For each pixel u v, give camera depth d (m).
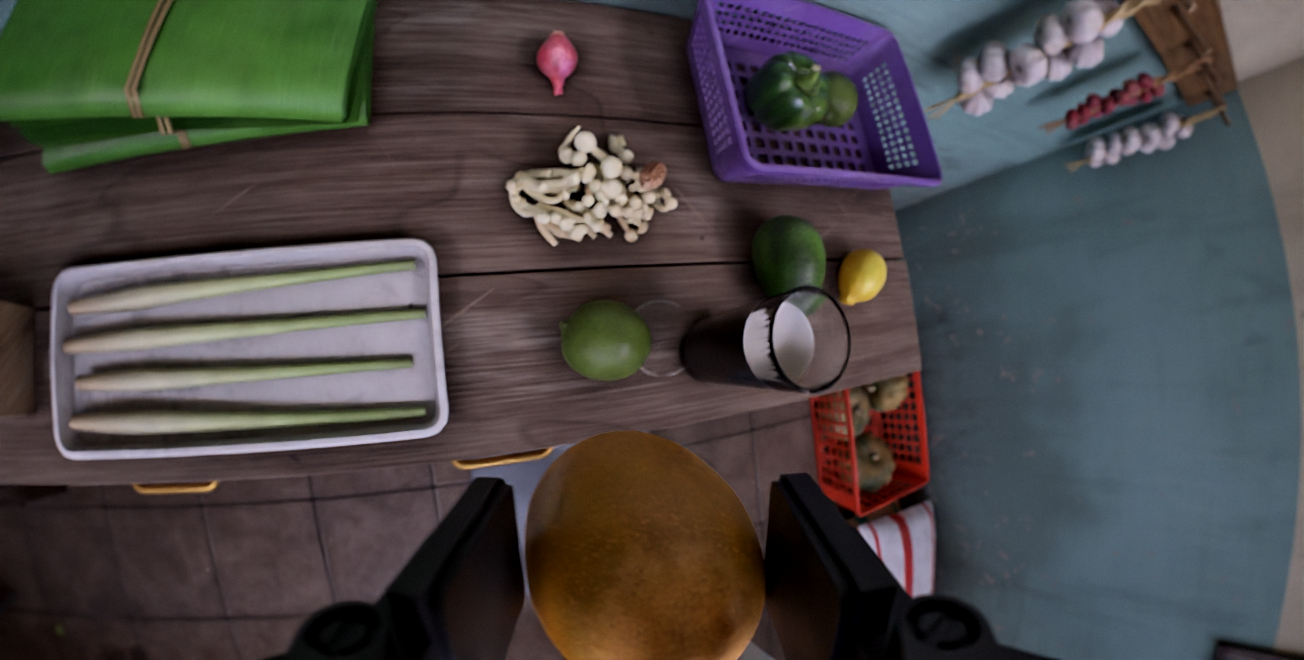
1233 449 0.549
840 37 0.496
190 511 0.771
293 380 0.293
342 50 0.250
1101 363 0.862
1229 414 0.565
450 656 0.051
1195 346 0.644
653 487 0.082
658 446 0.102
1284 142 0.421
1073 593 0.867
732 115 0.374
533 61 0.402
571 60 0.383
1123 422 0.803
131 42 0.181
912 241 1.414
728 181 0.454
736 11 0.438
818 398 1.394
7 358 0.174
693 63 0.454
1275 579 0.406
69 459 0.207
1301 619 0.326
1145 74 0.459
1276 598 0.392
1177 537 0.640
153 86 0.191
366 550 0.926
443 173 0.359
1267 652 0.368
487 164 0.374
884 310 0.524
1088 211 0.870
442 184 0.358
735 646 0.068
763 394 0.442
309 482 0.903
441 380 0.318
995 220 1.125
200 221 0.278
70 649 0.535
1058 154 0.922
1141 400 0.763
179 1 0.197
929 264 1.359
